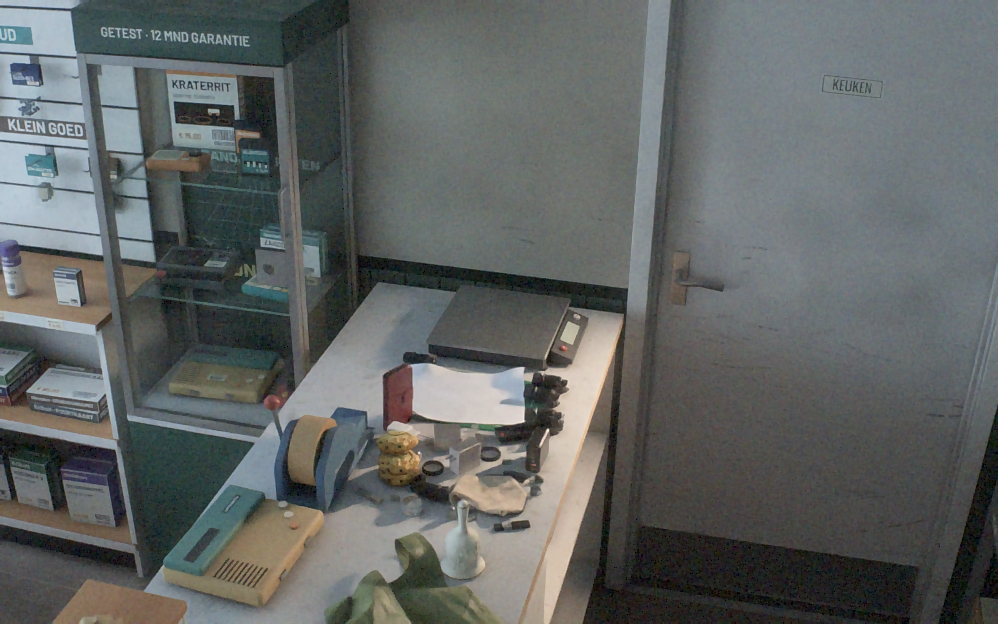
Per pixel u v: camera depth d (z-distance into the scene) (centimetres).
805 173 284.5
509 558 219.4
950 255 284.7
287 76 255.9
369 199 309.9
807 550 334.2
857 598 337.6
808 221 289.9
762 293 301.6
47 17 304.0
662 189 292.2
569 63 280.3
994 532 291.4
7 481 353.7
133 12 255.4
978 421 295.3
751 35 272.5
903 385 303.6
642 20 271.4
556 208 298.4
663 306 310.1
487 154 296.1
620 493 332.0
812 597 341.2
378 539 223.4
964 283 287.0
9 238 340.6
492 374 276.7
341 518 228.8
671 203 296.5
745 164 287.2
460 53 285.7
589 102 283.6
